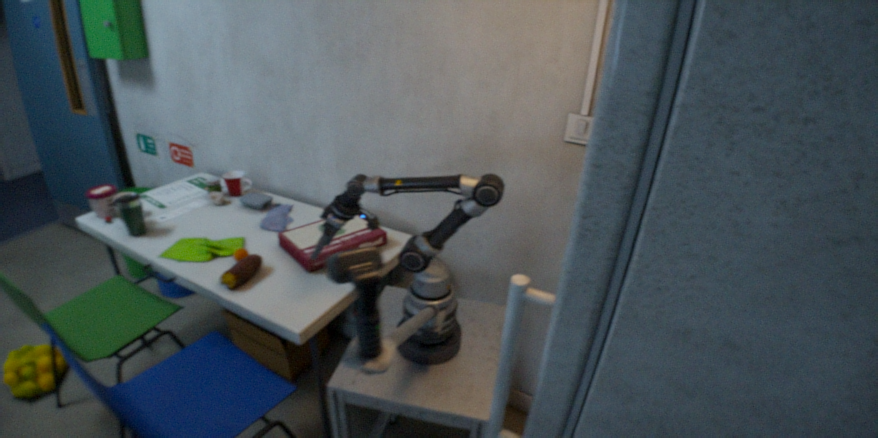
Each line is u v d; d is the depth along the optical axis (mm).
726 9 310
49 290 2269
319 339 1956
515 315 561
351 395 1041
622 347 466
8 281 1102
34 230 2847
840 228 326
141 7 1939
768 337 386
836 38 282
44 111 2485
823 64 292
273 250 1493
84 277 2411
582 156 1265
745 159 344
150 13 1925
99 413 1594
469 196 955
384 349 609
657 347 446
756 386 409
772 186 341
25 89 2483
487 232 1521
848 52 281
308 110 1689
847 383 362
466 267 1625
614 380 487
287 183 1910
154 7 1896
